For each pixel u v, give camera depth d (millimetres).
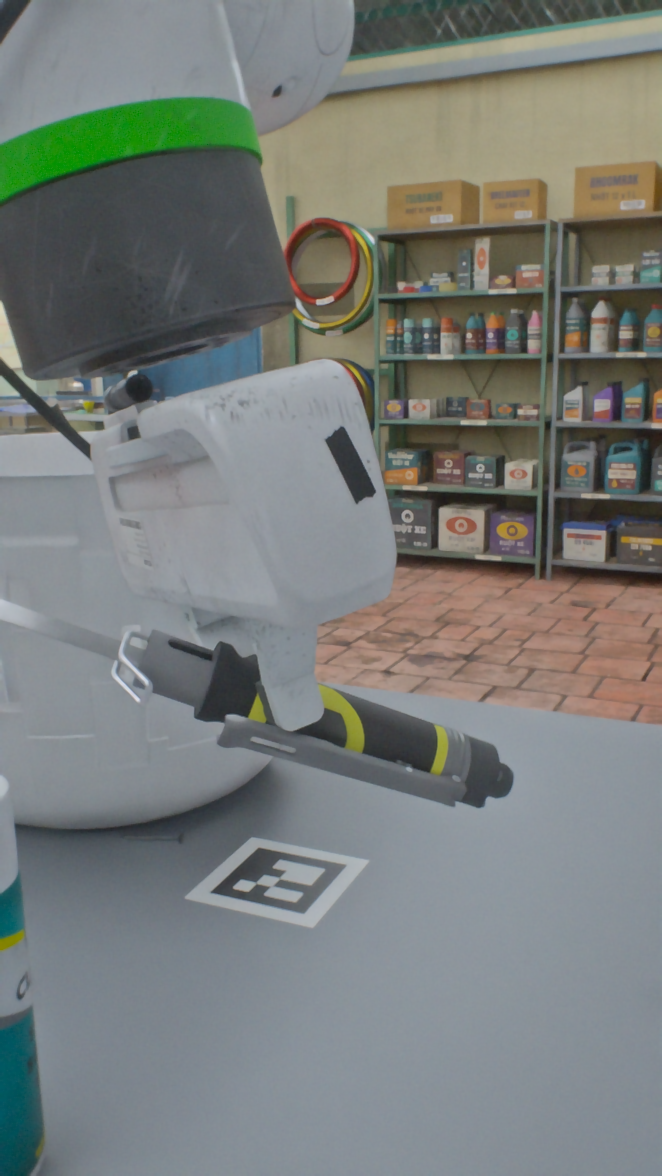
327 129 6220
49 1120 508
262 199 349
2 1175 454
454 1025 574
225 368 6878
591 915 683
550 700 3834
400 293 5789
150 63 312
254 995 604
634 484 5493
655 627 4800
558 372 5517
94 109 308
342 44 462
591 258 5690
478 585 5699
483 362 6112
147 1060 550
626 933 661
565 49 5479
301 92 454
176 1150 487
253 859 764
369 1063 545
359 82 5994
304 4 420
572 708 3746
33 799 762
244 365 6811
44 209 318
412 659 4366
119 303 320
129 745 749
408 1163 478
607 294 5729
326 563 293
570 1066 540
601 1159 478
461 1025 574
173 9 317
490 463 5819
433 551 6044
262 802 861
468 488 5863
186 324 326
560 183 5710
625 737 991
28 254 325
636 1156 479
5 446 999
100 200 315
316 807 850
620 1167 473
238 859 765
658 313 5296
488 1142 489
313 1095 522
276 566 288
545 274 5423
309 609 293
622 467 5502
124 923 682
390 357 5896
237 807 852
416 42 6952
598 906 693
